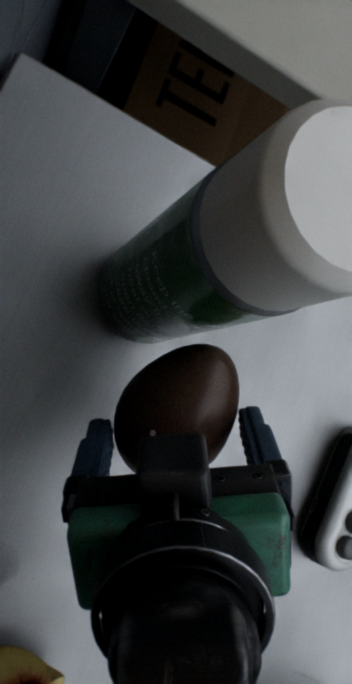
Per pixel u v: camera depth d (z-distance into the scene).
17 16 0.339
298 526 0.407
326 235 0.172
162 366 0.279
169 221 0.244
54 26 0.542
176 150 0.394
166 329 0.302
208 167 0.402
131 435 0.276
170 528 0.177
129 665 0.144
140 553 0.171
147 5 0.441
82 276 0.365
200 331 0.292
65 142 0.367
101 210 0.372
